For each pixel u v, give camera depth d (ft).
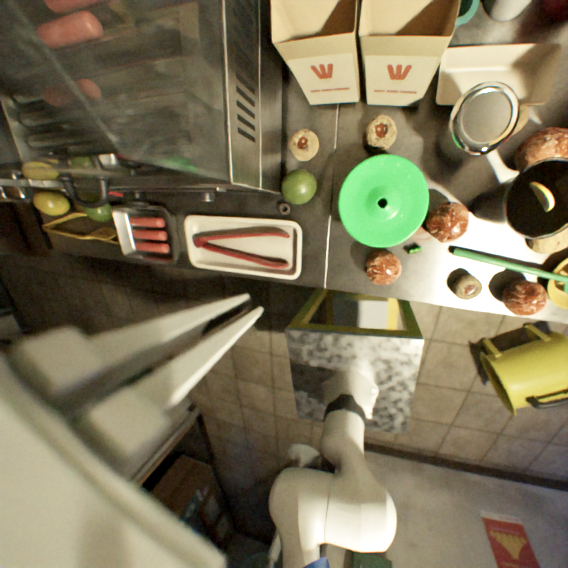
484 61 0.913
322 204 1.383
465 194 1.177
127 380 6.695
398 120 1.116
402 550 4.025
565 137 0.822
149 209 1.560
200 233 1.664
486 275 1.313
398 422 2.299
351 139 1.203
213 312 0.300
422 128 1.105
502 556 3.921
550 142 0.839
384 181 1.071
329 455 1.536
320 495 1.181
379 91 0.963
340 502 1.145
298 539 1.016
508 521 4.454
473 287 1.276
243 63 0.796
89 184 1.129
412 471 5.547
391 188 1.073
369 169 1.060
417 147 1.145
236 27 0.717
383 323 3.525
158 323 0.227
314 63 0.820
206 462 9.083
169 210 1.652
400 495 4.992
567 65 0.867
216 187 1.047
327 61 0.805
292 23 0.794
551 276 1.131
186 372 0.212
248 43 0.797
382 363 2.048
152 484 12.790
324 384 2.275
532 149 0.892
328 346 2.112
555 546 4.042
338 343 2.073
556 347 3.176
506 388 3.216
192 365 0.222
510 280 1.289
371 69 0.819
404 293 1.483
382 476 5.406
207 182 0.905
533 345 3.450
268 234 1.423
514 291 1.176
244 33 0.765
